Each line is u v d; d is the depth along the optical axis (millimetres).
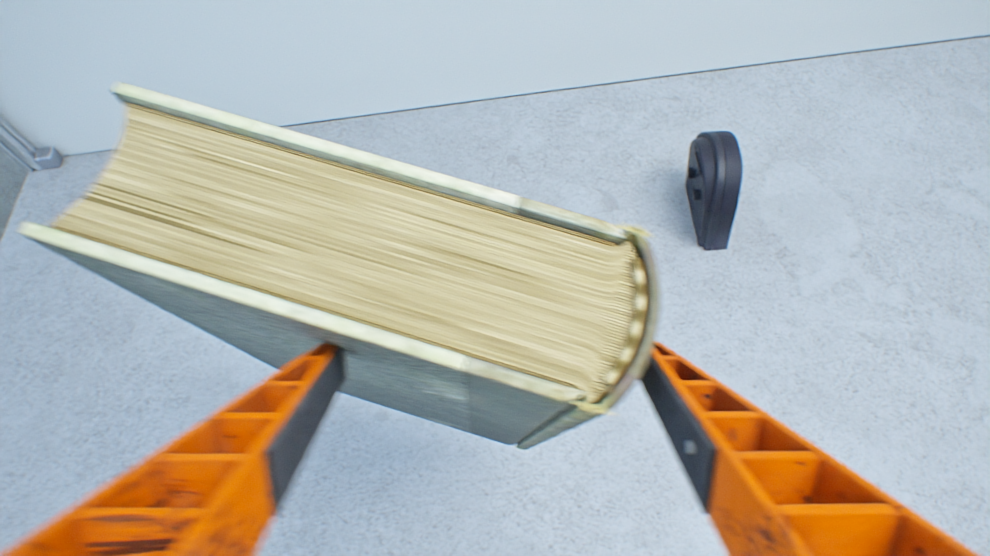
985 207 553
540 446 455
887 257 530
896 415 454
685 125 629
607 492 434
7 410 493
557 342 123
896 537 79
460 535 424
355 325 119
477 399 155
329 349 136
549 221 131
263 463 94
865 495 84
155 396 493
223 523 80
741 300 514
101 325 533
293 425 105
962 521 411
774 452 93
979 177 573
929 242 536
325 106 643
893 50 677
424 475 448
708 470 97
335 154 132
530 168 608
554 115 647
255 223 129
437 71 622
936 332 489
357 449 461
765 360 483
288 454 103
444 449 457
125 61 560
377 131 648
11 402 497
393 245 128
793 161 595
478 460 452
